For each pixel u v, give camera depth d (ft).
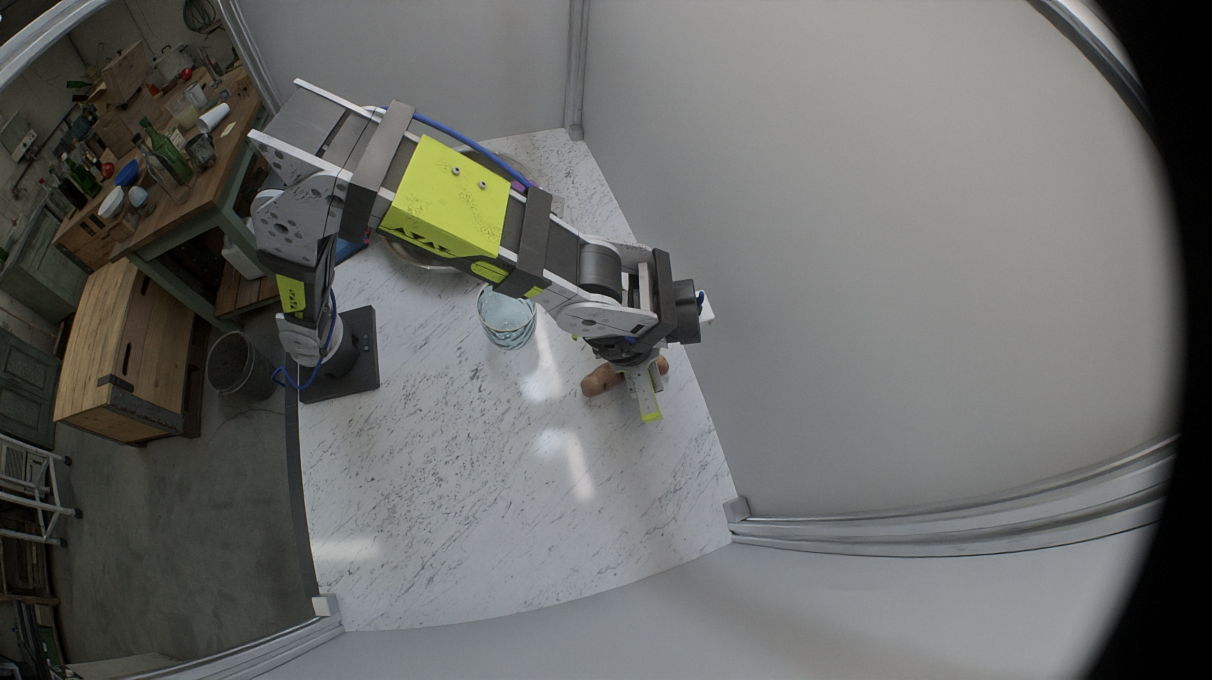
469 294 1.989
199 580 3.227
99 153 5.335
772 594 0.748
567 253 0.947
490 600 1.352
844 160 0.667
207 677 0.480
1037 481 0.247
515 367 1.813
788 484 1.137
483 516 1.515
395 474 1.586
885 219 0.602
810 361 0.967
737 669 0.484
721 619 0.739
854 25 0.467
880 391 0.704
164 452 4.005
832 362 0.873
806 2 0.551
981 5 0.171
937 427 0.527
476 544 1.460
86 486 3.467
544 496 1.554
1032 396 0.284
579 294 0.919
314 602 1.224
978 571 0.284
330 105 0.612
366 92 1.933
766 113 0.870
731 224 1.222
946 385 0.502
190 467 3.955
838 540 0.789
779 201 0.948
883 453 0.699
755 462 1.351
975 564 0.306
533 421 1.700
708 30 0.943
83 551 2.861
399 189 0.665
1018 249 0.293
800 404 1.040
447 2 1.574
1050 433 0.235
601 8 1.575
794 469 1.098
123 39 4.828
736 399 1.439
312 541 1.424
